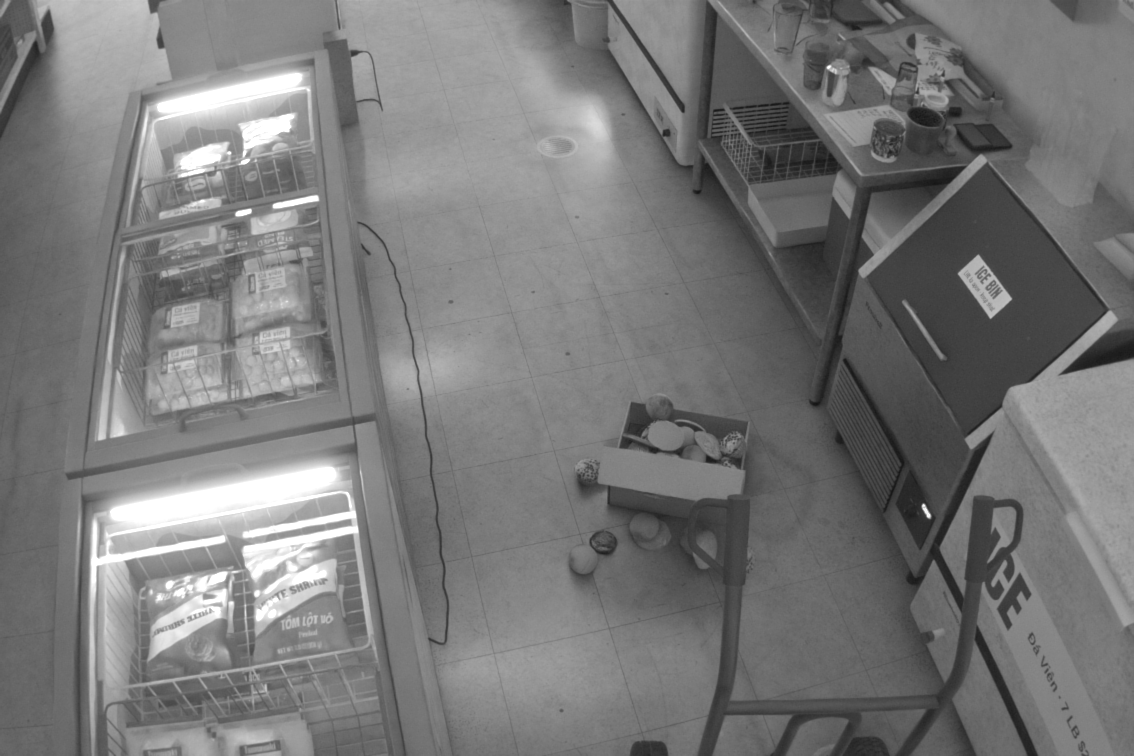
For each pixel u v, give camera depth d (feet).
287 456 6.054
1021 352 6.793
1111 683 5.322
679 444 9.146
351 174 12.836
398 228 12.028
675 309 10.989
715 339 10.670
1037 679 6.236
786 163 11.429
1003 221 7.211
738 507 4.473
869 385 8.437
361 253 10.641
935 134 7.762
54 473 9.518
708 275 11.367
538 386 10.244
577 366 10.426
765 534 8.985
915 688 7.875
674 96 12.046
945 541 7.406
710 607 8.489
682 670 8.089
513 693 7.973
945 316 7.408
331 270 7.228
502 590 8.639
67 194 12.903
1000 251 7.165
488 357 10.530
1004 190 7.273
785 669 8.062
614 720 7.798
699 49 11.293
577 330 10.784
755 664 8.105
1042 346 6.666
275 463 6.072
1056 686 5.989
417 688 5.000
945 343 7.339
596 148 13.120
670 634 8.321
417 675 5.051
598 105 13.866
